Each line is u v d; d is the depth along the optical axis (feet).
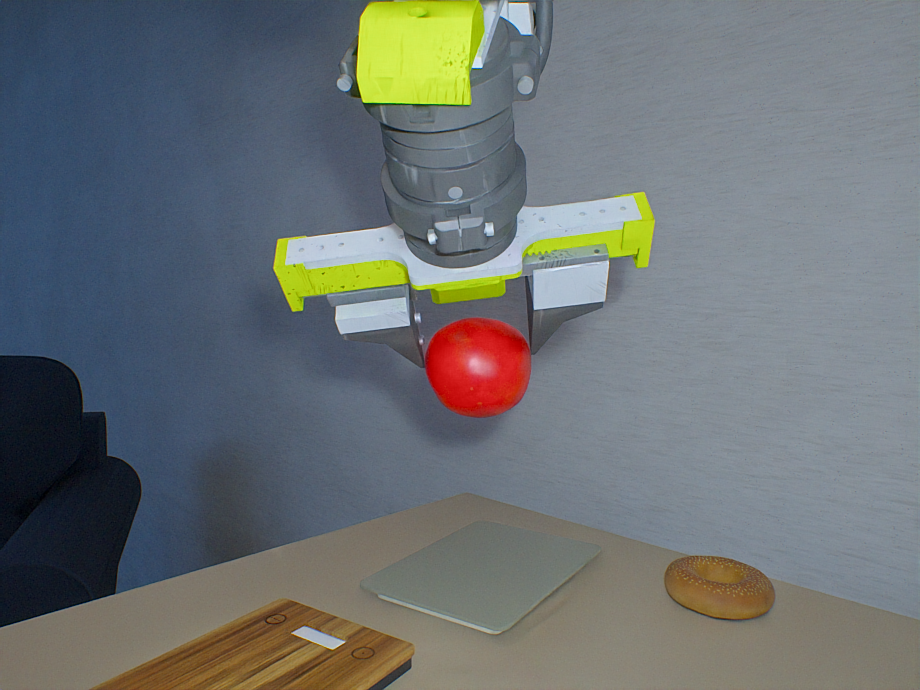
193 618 2.075
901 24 2.302
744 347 2.714
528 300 1.243
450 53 0.750
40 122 9.000
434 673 1.780
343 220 4.508
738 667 1.821
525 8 0.922
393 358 4.214
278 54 4.966
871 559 2.433
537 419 3.453
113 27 7.118
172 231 6.336
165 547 6.756
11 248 10.265
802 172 2.538
